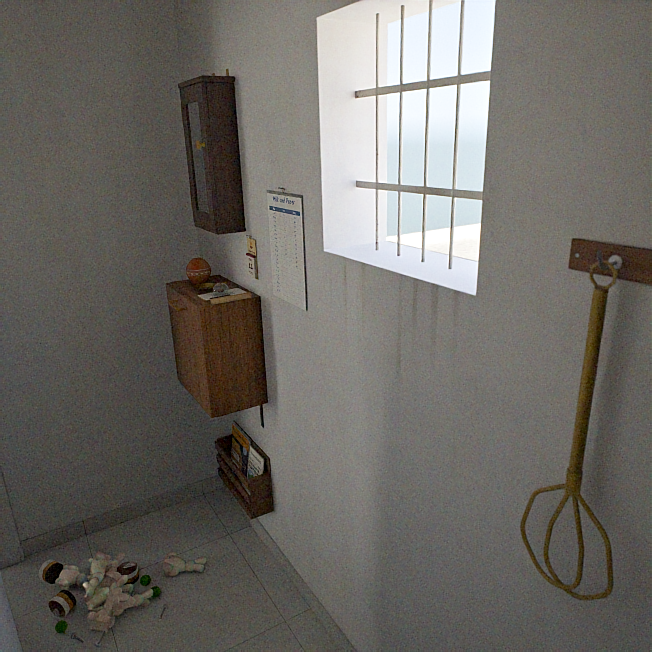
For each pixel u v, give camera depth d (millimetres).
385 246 1625
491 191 1022
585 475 965
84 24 2128
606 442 916
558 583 1010
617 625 968
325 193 1553
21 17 2023
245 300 2049
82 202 2294
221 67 1975
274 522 2445
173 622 2191
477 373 1149
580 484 932
